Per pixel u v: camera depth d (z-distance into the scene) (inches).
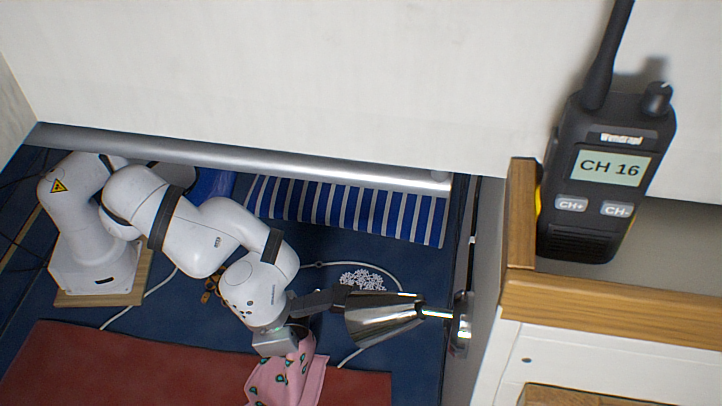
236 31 16.71
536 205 17.11
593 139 14.50
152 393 45.85
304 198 53.34
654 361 17.23
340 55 16.71
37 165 55.45
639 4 14.21
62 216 44.34
